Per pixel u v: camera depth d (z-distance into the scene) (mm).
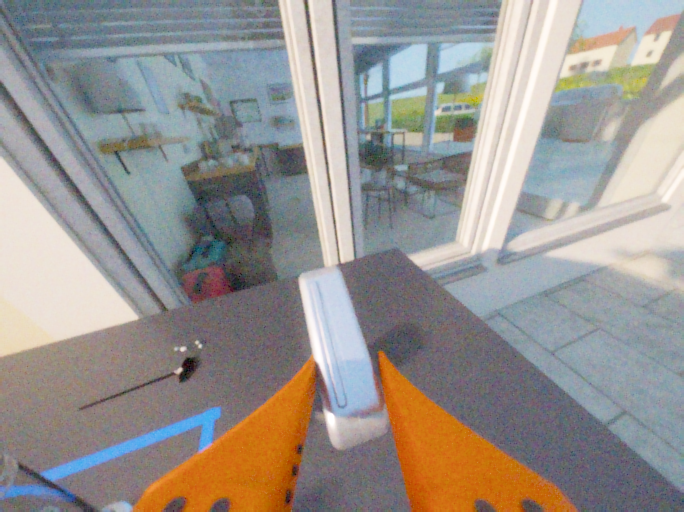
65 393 387
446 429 71
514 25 658
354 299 519
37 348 486
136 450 304
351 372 118
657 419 872
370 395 112
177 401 357
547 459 254
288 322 479
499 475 55
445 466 58
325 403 111
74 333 641
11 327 579
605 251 1544
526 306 1432
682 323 1209
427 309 470
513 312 1402
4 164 434
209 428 319
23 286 544
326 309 140
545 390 316
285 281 607
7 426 347
